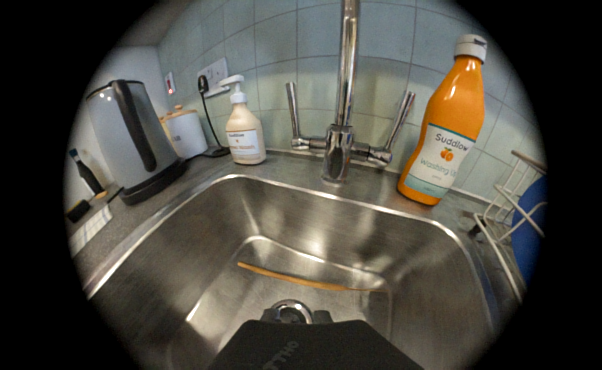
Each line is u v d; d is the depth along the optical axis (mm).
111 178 204
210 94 258
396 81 140
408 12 62
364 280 213
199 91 253
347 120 135
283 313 169
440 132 94
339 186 177
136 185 130
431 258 126
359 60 141
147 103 118
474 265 65
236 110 179
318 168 223
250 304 176
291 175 202
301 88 202
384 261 191
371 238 174
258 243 282
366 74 152
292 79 196
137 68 159
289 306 179
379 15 82
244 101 176
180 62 215
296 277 205
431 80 113
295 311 172
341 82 110
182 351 80
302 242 246
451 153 97
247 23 134
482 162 127
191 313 137
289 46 156
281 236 264
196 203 163
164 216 120
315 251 248
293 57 168
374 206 147
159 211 124
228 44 169
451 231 105
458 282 74
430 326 75
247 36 153
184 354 77
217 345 108
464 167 154
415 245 147
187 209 149
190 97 294
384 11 75
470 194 167
